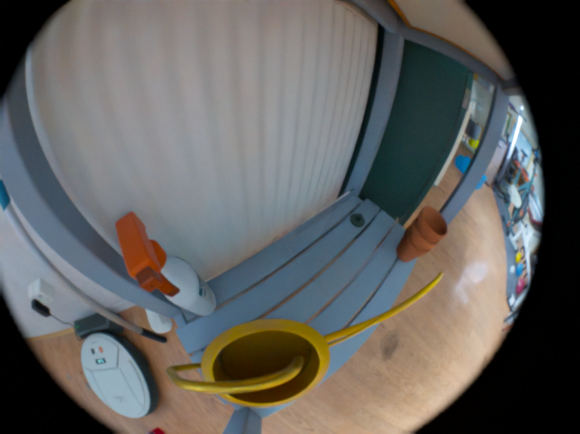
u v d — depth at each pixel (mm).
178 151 161
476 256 437
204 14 88
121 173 131
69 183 93
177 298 170
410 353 265
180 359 319
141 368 226
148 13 60
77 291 147
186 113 146
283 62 164
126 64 80
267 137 227
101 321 278
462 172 1083
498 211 636
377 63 293
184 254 260
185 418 148
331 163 384
